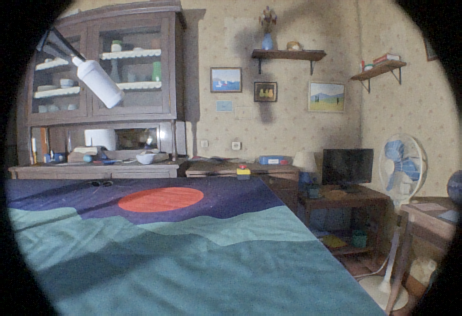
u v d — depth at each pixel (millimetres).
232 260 388
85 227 518
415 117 1218
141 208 683
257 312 261
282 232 502
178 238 476
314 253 404
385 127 1514
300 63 1721
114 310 254
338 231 1855
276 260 385
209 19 1628
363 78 1652
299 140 1817
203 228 530
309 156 1554
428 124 1116
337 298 277
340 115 1804
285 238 472
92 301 264
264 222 564
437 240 662
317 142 1828
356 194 1522
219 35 1653
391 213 1457
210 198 794
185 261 384
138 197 813
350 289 293
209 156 1793
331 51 1718
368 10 1531
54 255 371
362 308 251
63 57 504
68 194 839
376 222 1626
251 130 1781
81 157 1550
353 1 1656
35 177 1271
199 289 308
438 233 662
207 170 1350
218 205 711
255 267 365
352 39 1710
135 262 375
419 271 1135
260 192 874
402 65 1257
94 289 291
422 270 1109
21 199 728
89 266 350
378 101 1574
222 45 1667
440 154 1035
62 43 452
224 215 619
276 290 304
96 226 528
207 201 757
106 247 423
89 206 691
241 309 268
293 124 1794
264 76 1722
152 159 1340
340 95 1757
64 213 612
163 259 389
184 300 284
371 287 1243
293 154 1832
